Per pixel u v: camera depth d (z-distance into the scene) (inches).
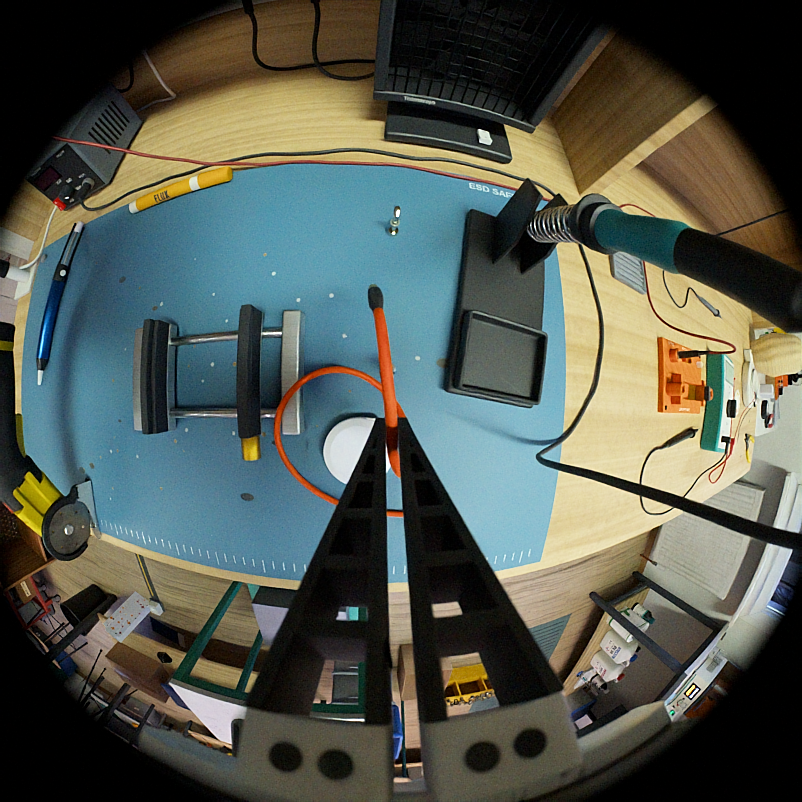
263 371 7.41
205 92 5.81
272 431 7.53
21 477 2.92
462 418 8.20
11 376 2.61
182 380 7.05
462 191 7.83
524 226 5.63
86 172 3.87
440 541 2.44
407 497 2.48
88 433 6.43
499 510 8.54
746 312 12.19
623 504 9.57
